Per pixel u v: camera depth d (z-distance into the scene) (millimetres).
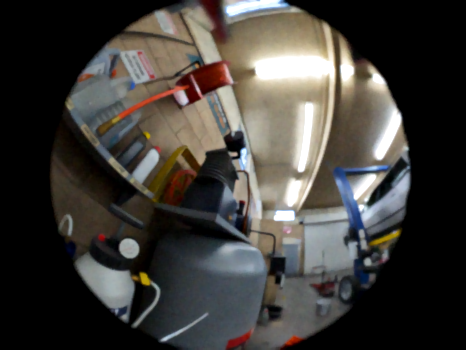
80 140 128
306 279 2574
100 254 70
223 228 309
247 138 3010
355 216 1322
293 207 5757
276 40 922
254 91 1945
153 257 296
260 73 1590
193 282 206
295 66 1217
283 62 1263
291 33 696
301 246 4393
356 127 1546
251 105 2231
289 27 599
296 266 3537
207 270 237
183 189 606
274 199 5409
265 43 1035
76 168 140
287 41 869
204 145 1004
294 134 2509
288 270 3561
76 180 140
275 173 3878
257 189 4487
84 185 172
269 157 3365
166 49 409
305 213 5512
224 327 119
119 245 112
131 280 103
